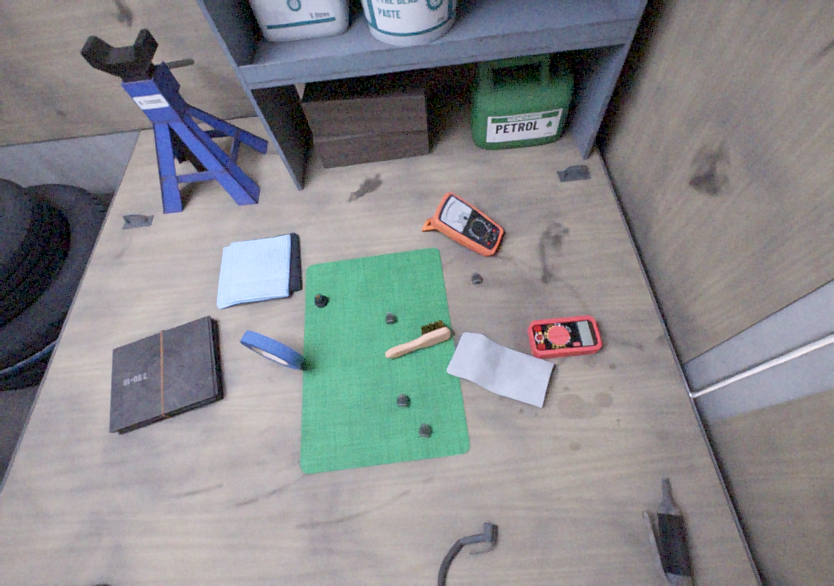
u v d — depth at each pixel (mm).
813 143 504
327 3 792
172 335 877
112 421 799
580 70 1002
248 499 738
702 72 691
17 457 813
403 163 1097
